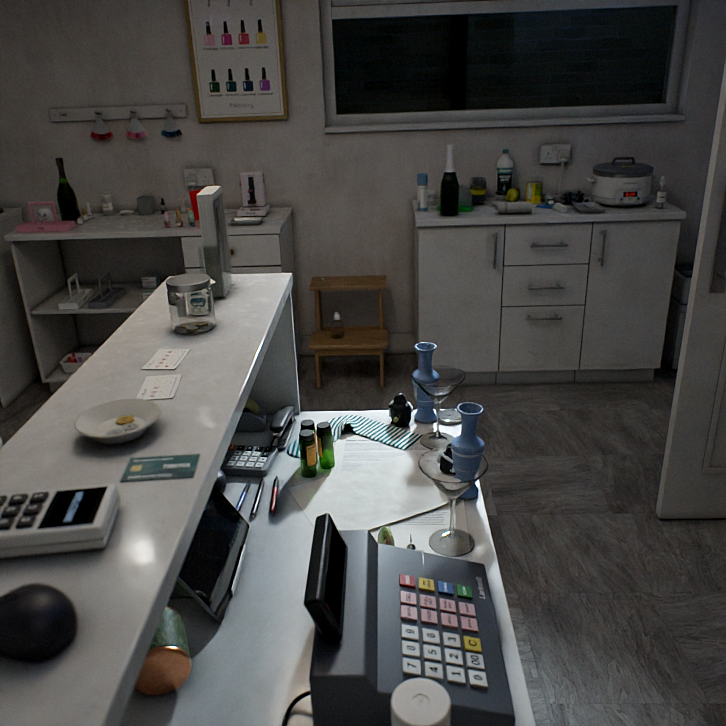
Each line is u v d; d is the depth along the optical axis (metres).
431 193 3.609
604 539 2.456
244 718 0.945
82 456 0.887
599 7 3.440
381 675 0.908
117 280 3.922
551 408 3.373
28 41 3.483
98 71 3.528
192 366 1.140
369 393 3.595
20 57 3.513
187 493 0.801
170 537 0.728
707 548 2.392
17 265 3.418
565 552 2.399
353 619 0.961
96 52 3.494
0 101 3.598
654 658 1.969
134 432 0.893
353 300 3.961
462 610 1.045
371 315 3.993
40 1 3.411
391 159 3.654
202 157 3.678
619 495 2.695
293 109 3.572
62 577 0.676
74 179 3.742
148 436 0.929
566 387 3.579
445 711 0.755
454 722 0.897
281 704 0.964
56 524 0.703
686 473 2.460
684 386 2.330
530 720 0.927
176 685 0.985
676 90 3.577
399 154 3.643
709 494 2.491
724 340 2.263
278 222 3.394
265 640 1.072
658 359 3.490
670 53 3.536
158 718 0.950
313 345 3.555
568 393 3.515
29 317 3.523
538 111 3.635
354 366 3.919
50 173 3.733
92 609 0.634
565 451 3.006
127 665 0.576
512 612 2.150
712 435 2.394
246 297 1.467
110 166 3.710
